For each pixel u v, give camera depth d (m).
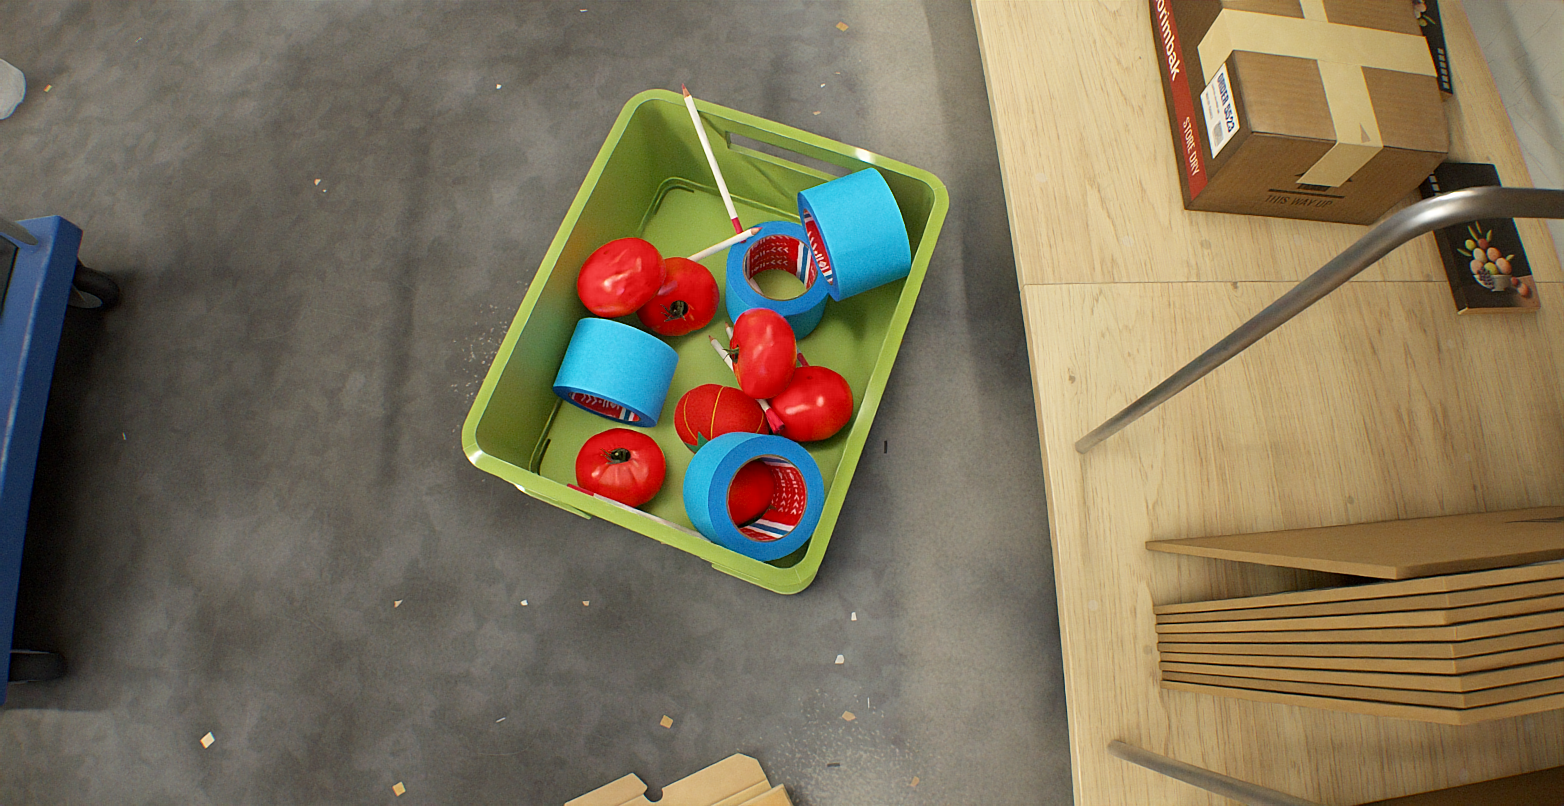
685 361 0.897
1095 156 0.775
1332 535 0.580
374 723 0.809
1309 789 0.623
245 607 0.839
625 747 0.806
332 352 0.915
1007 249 0.945
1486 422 0.705
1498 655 0.329
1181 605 0.610
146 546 0.855
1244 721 0.639
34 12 1.072
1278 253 0.749
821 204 0.735
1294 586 0.668
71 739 0.797
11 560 0.714
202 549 0.855
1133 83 0.798
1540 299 0.740
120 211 0.970
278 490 0.873
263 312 0.929
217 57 1.033
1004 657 0.828
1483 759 0.625
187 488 0.873
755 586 0.848
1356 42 0.652
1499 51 0.845
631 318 0.910
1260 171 0.681
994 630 0.835
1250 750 0.633
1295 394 0.712
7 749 0.791
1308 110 0.633
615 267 0.768
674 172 0.932
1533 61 0.798
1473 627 0.329
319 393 0.902
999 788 0.795
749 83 1.005
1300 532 0.636
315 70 1.022
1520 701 0.324
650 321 0.852
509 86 1.007
